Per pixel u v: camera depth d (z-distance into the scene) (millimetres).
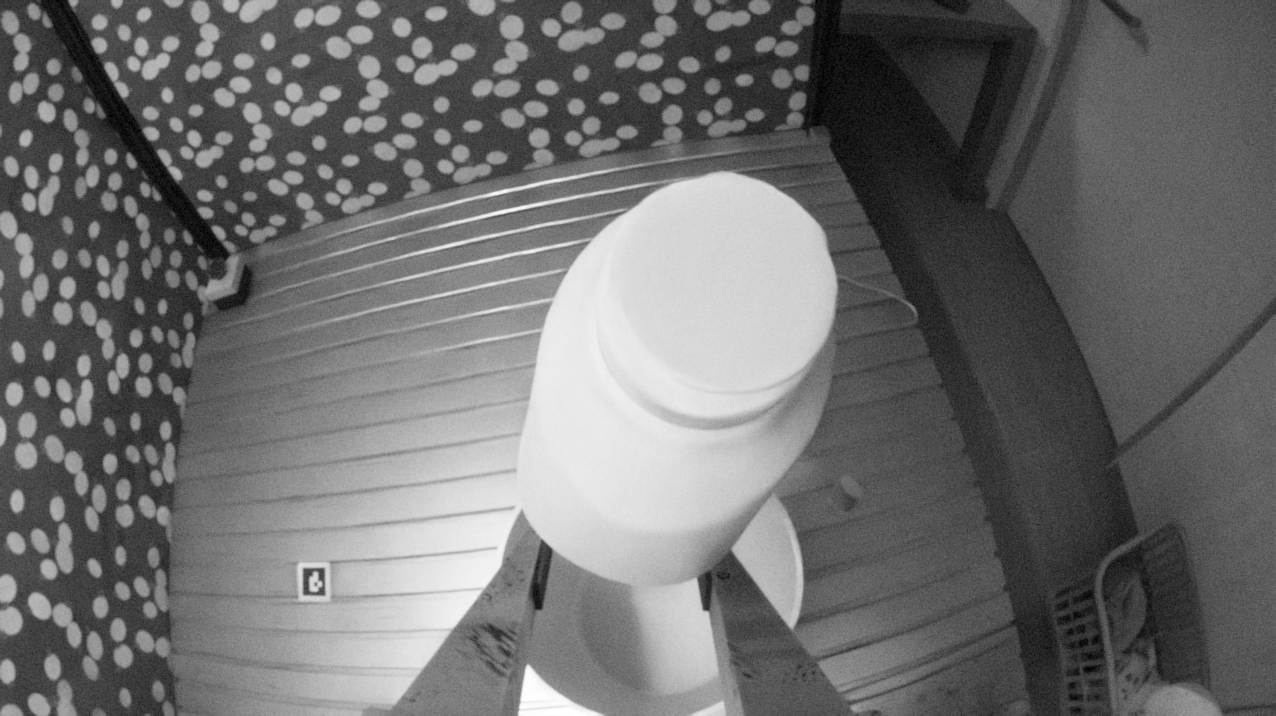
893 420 703
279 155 824
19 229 413
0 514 332
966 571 595
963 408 1492
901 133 2059
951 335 1609
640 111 912
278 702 565
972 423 1467
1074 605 1069
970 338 1597
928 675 540
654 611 610
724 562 167
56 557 416
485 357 799
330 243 944
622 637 598
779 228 73
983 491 1368
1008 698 492
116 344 638
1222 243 807
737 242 72
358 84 759
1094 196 1308
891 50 2198
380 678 589
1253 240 692
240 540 684
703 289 70
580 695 397
